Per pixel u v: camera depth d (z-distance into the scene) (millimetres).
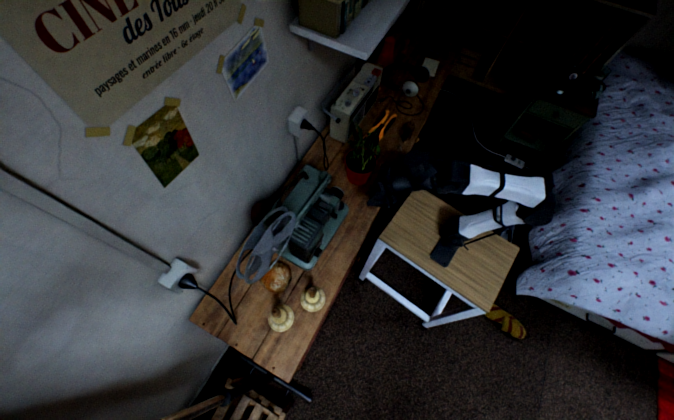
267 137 893
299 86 933
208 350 1255
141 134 496
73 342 566
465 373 1530
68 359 573
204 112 608
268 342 905
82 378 633
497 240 1126
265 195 1071
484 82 2434
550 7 1946
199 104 585
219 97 628
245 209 976
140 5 405
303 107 1029
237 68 636
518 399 1487
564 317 1671
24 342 474
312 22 689
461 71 2469
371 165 1083
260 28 646
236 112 703
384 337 1591
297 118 955
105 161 461
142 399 918
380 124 1277
